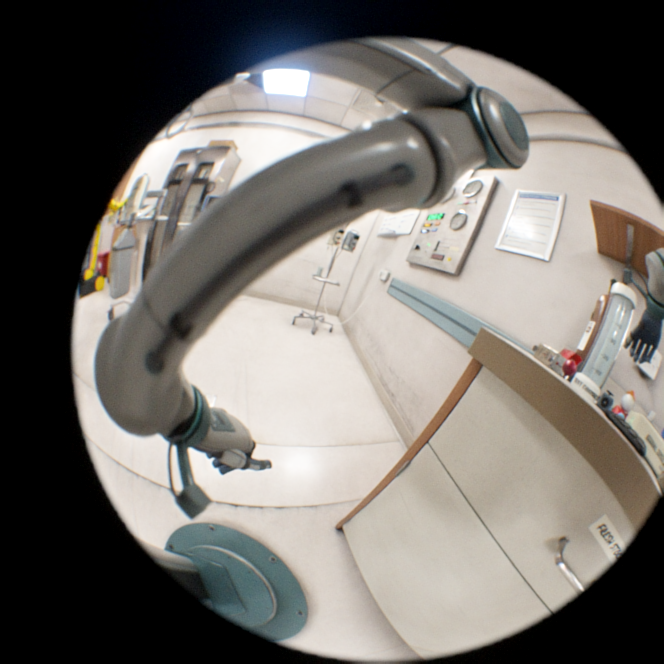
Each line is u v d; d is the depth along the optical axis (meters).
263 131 0.975
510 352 0.182
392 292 1.592
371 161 0.057
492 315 0.800
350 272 2.704
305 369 1.455
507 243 0.732
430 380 1.086
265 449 0.731
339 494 0.701
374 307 1.893
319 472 0.765
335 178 0.056
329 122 1.248
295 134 1.222
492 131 0.055
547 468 0.125
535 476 0.133
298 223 0.057
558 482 0.108
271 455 0.721
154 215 0.399
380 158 0.057
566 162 0.307
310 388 1.287
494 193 0.783
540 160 0.447
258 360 1.271
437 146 0.060
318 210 0.057
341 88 0.552
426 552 0.206
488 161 0.088
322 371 1.535
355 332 2.214
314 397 1.226
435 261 1.135
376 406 1.422
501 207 0.752
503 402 0.195
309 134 1.304
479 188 0.815
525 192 0.595
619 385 0.278
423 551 0.212
